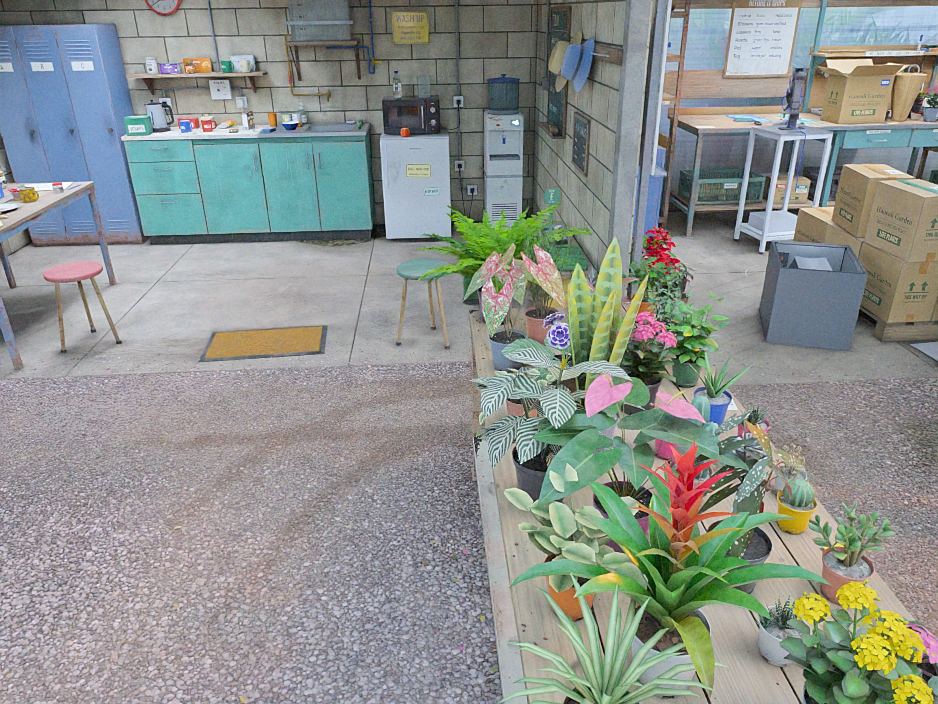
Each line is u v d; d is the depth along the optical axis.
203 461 3.122
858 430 3.283
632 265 2.565
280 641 2.219
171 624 2.286
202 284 5.147
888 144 5.788
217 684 2.081
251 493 2.910
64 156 5.713
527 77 6.072
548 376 1.910
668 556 1.100
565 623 1.023
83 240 6.015
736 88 6.315
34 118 5.576
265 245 5.991
